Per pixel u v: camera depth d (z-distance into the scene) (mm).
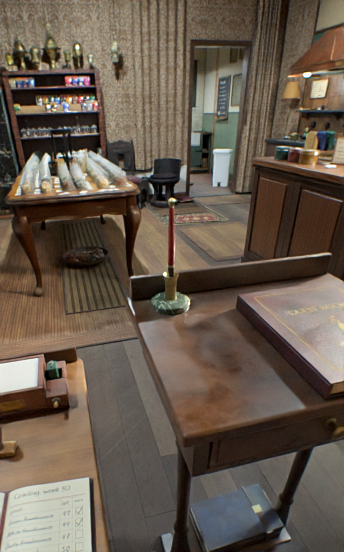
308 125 4661
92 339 2177
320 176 1938
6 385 600
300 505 1220
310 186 2080
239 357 478
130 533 1159
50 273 3125
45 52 4312
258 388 424
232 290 658
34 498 465
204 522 859
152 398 1715
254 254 2884
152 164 5367
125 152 5067
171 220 523
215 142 7536
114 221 4597
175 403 406
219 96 6994
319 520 1171
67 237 4038
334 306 539
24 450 548
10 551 408
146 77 4683
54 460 531
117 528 1174
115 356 2024
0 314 2496
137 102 4824
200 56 7255
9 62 4067
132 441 1492
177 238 3881
